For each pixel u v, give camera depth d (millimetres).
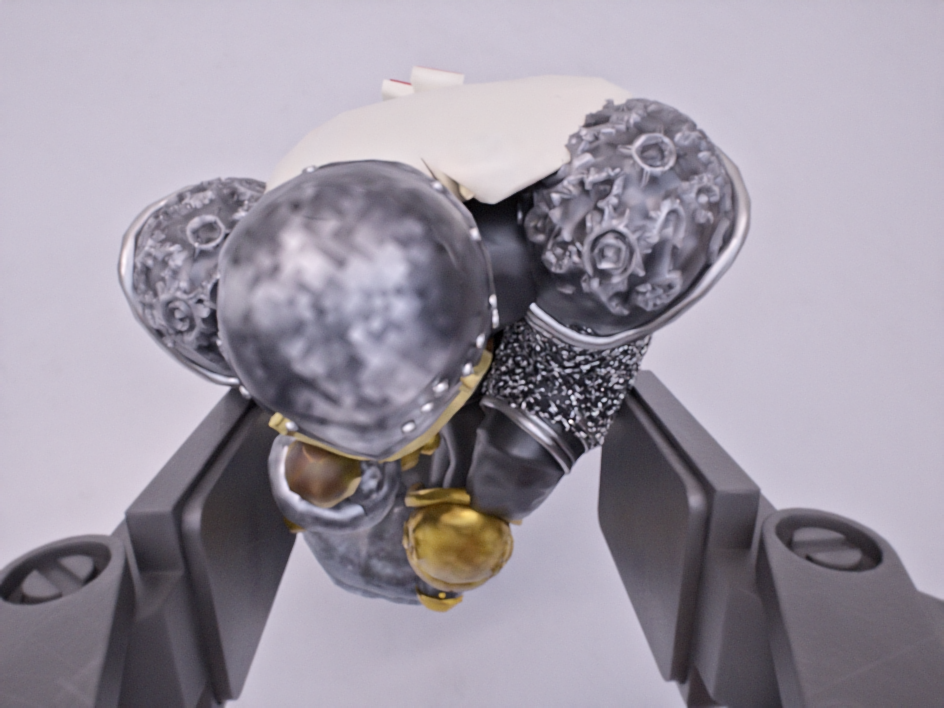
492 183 62
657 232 61
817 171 231
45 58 229
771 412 204
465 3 245
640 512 86
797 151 233
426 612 182
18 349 198
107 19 235
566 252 65
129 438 192
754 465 199
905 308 217
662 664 79
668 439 80
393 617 181
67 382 196
